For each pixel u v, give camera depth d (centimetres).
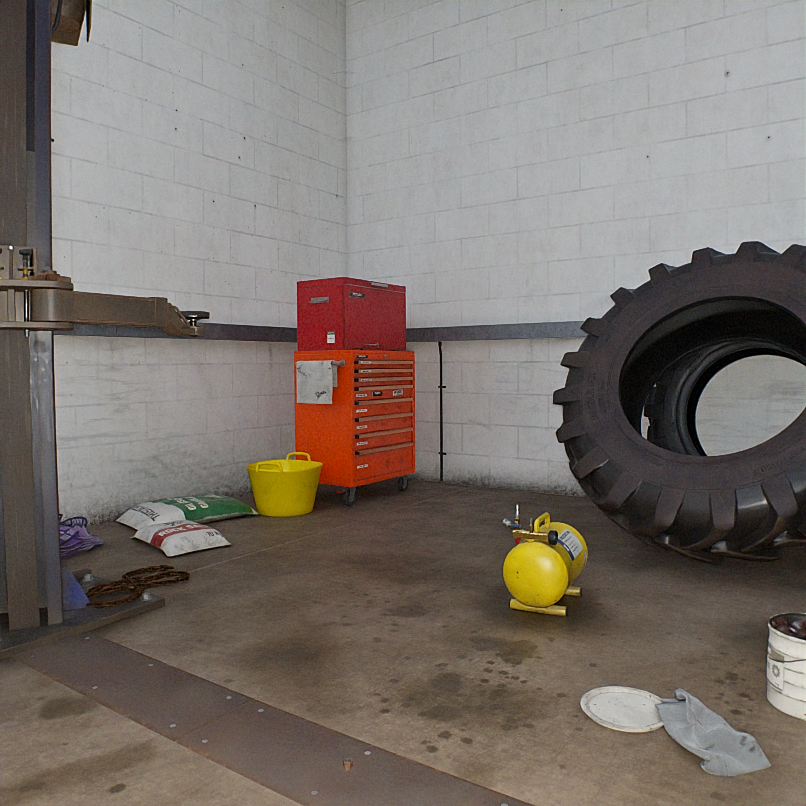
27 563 218.6
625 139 426.9
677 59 406.5
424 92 510.0
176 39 415.7
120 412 391.0
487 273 486.3
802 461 258.3
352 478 424.0
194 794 137.5
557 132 452.2
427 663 200.7
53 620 222.7
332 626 230.2
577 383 339.5
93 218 374.3
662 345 373.3
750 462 270.2
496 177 479.2
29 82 230.4
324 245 534.3
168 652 208.5
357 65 544.8
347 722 167.0
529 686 185.2
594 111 437.3
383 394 451.1
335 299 427.8
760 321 347.2
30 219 216.7
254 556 316.4
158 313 235.5
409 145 519.5
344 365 423.5
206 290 440.5
